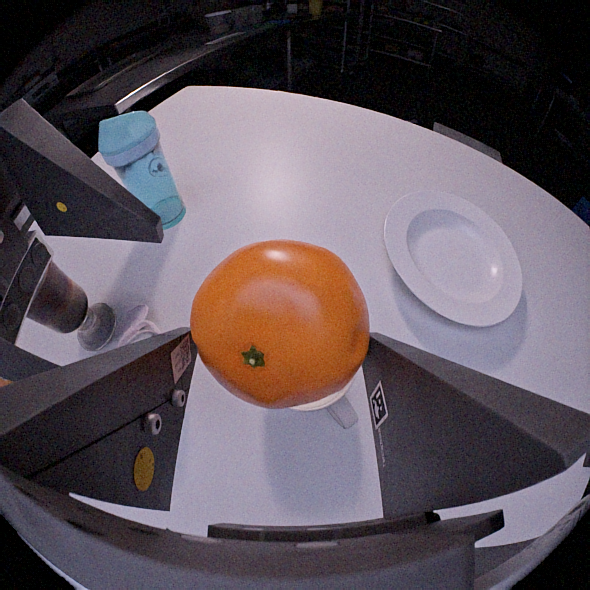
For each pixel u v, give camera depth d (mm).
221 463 240
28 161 60
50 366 55
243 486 230
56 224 93
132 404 55
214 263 343
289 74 1282
